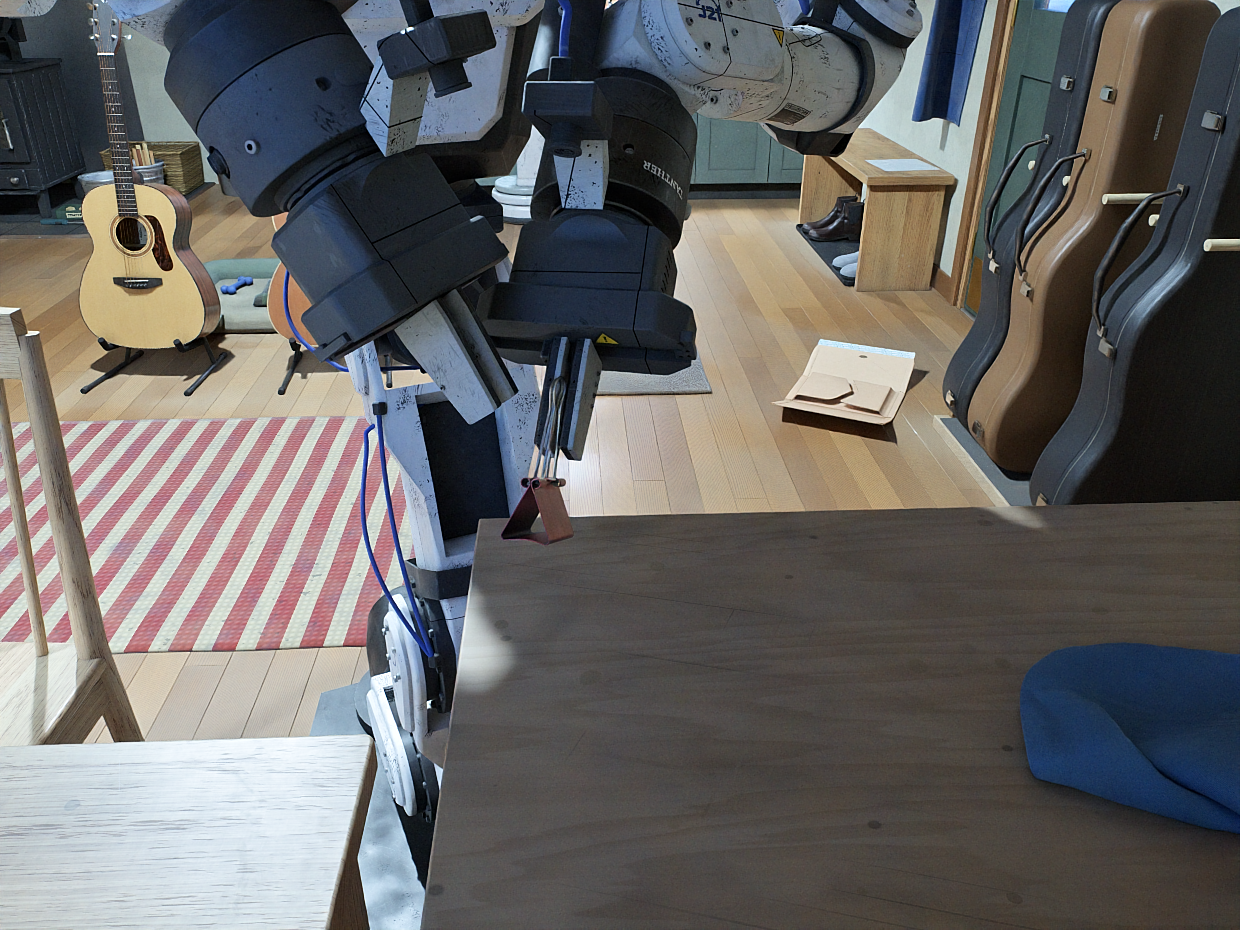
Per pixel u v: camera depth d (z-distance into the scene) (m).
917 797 0.467
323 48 0.420
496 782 0.475
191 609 1.979
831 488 2.442
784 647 0.568
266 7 0.409
